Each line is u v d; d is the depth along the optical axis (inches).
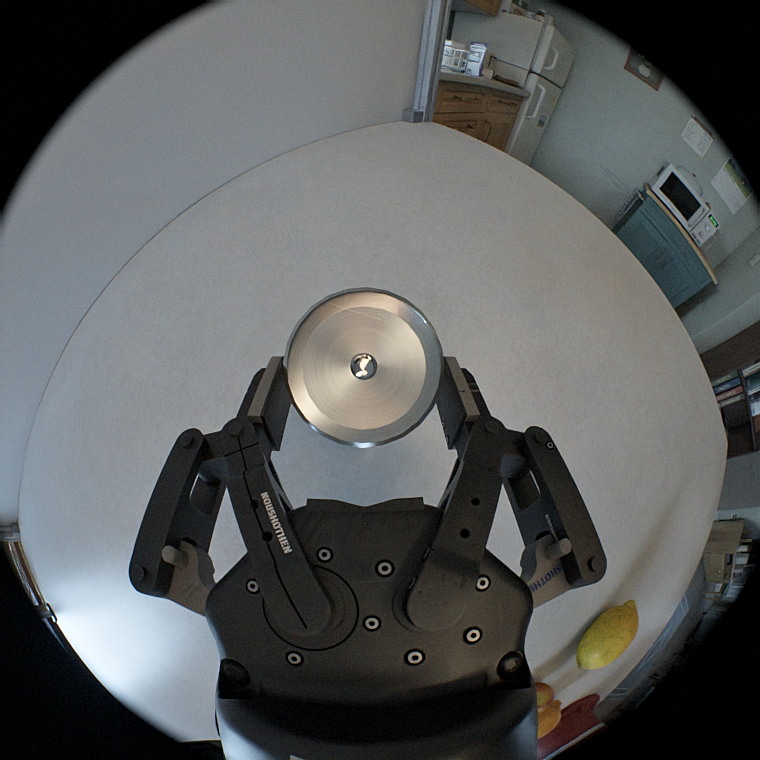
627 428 8.01
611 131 22.75
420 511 2.33
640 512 6.74
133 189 6.82
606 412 8.20
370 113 13.95
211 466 2.75
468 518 2.03
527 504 2.98
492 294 9.50
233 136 9.31
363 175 11.92
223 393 7.87
